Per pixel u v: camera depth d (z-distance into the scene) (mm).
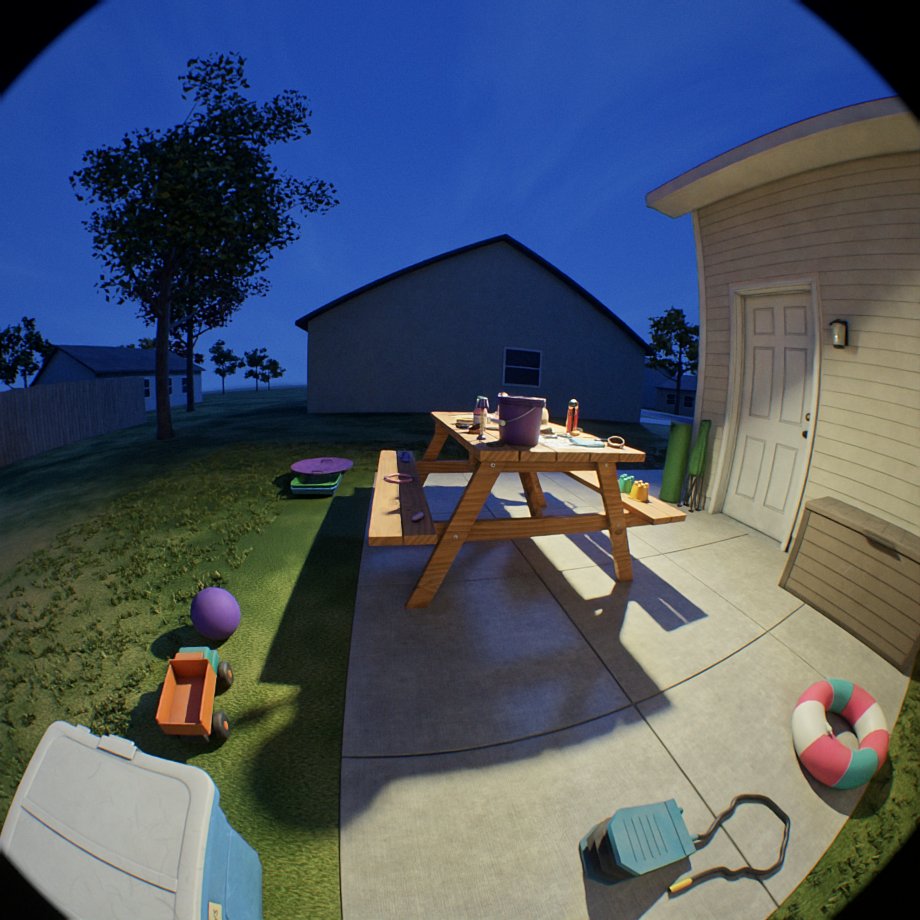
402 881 345
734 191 1535
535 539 2129
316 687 923
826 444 1346
